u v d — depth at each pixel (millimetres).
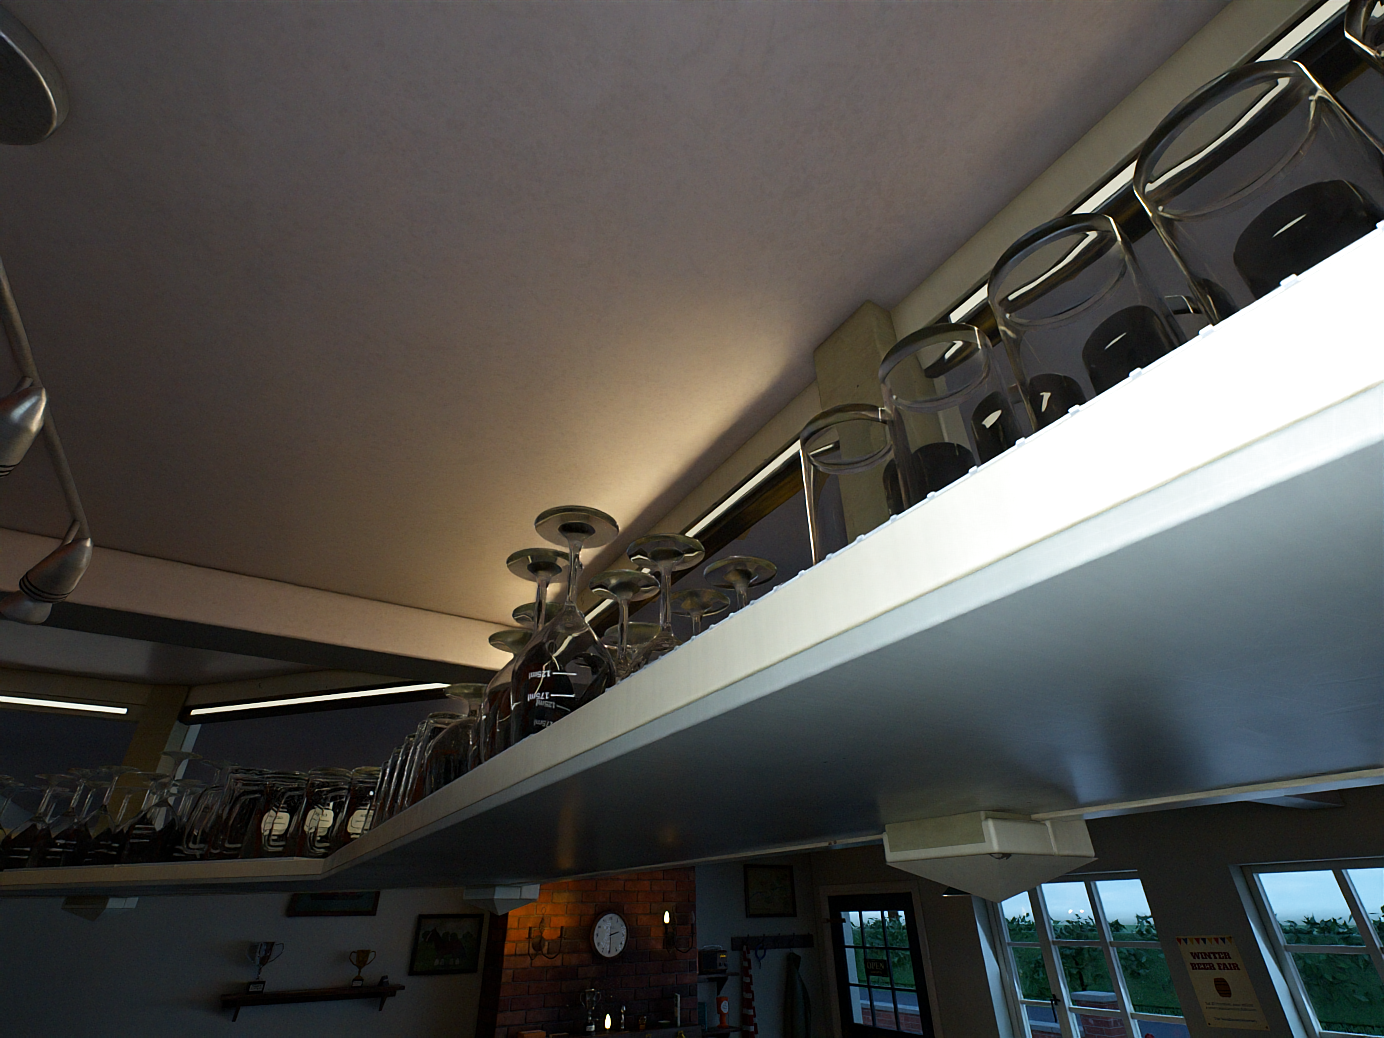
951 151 539
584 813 408
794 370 753
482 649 1343
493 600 1288
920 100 505
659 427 838
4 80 464
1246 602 139
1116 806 400
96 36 461
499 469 912
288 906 4189
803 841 584
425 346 715
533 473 921
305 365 737
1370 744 263
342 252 613
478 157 538
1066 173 533
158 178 550
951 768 295
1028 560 131
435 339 706
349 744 2324
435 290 651
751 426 839
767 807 395
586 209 579
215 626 1123
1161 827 4000
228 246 606
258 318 679
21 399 602
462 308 671
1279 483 100
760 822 459
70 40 463
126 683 1691
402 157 537
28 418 608
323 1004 4071
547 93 497
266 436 844
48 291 646
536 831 489
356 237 600
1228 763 293
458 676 1372
